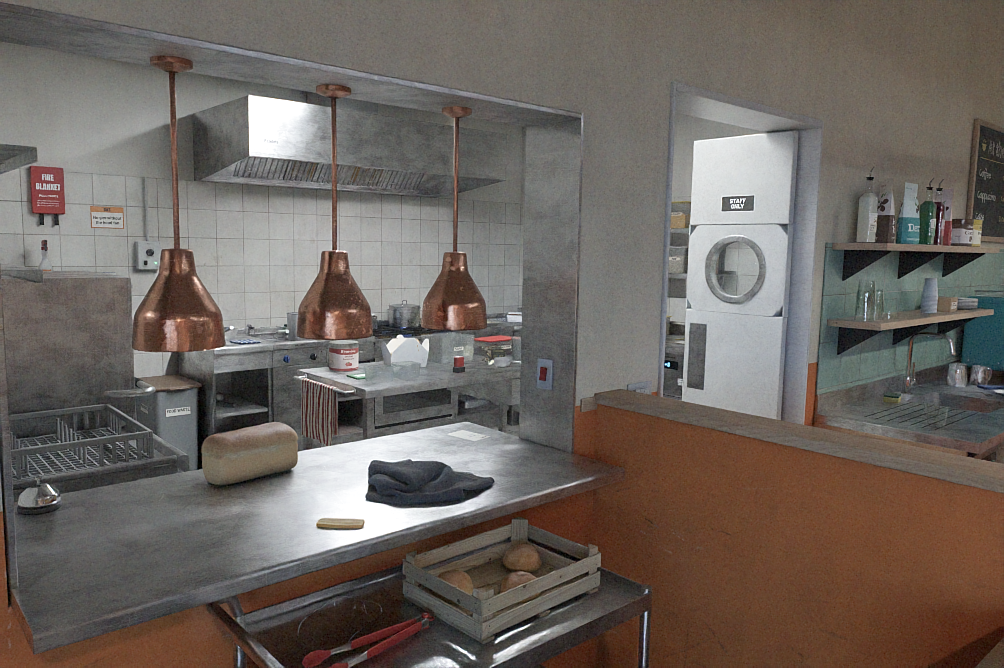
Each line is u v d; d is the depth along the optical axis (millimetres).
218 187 5416
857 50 3135
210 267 5434
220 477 1809
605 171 2177
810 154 3018
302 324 1730
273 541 1500
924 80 3622
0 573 1272
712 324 3349
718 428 1925
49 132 4693
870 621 1676
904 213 3297
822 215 3074
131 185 5034
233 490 1803
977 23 4010
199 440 5105
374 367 4166
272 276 5751
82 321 2602
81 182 4837
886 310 3565
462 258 1986
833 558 1731
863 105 3221
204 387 4973
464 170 5670
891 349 3649
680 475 2036
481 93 1850
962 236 3755
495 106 1919
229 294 5545
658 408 2063
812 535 1765
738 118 2809
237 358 4924
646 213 2320
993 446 2846
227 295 5535
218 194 5421
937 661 1576
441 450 2190
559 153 2143
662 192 2363
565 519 2210
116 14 1305
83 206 4858
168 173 5181
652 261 2363
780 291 3099
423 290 6697
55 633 1154
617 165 2209
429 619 1520
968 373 4345
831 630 1745
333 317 1705
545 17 1965
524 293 2288
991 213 4391
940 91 3766
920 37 3542
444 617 1536
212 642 1531
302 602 1599
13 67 4538
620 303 2280
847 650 1719
